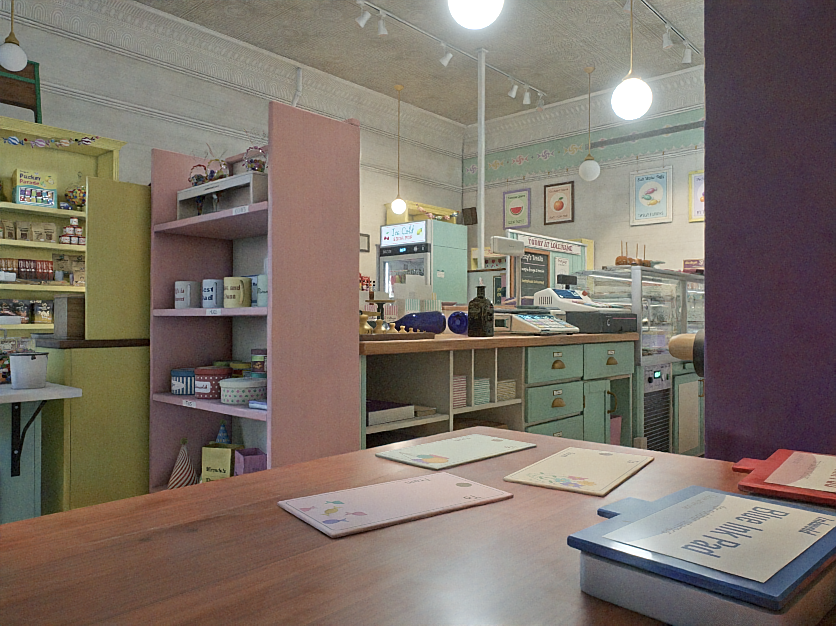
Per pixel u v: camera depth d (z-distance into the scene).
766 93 0.434
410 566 0.222
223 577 0.212
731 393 0.447
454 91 7.998
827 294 0.409
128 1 5.707
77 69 5.739
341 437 1.804
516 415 2.591
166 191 2.123
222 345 2.277
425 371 2.304
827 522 0.216
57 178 5.574
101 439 2.006
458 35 6.423
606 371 3.095
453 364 2.387
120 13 5.848
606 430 3.095
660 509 0.232
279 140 1.650
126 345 2.064
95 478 1.992
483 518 0.276
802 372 0.418
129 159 6.084
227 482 0.335
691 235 7.574
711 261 0.457
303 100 7.595
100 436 2.004
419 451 0.407
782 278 0.426
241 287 1.831
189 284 2.067
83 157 5.735
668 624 0.180
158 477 2.099
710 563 0.179
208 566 0.221
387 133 8.675
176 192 2.150
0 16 5.281
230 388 1.819
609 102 8.140
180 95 6.472
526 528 0.263
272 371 1.631
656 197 7.851
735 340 0.446
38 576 0.213
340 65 7.189
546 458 0.387
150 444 2.089
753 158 0.439
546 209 8.905
